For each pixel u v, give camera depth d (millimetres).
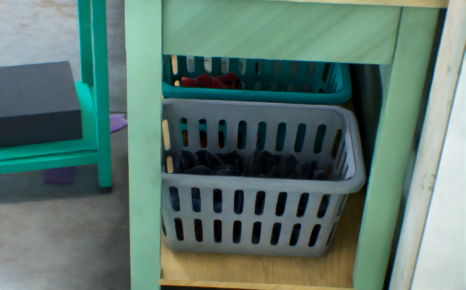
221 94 2475
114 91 3161
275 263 2376
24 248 2560
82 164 2669
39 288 2446
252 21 1897
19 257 2533
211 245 2379
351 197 2586
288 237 2346
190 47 1938
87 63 2871
